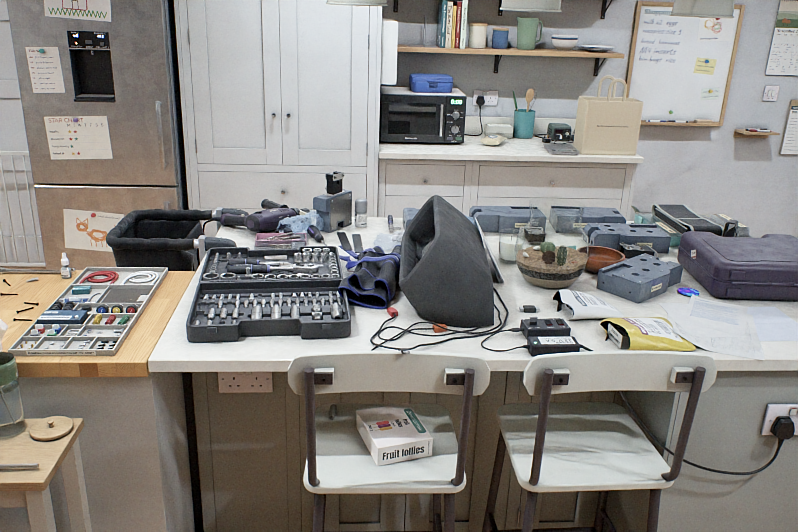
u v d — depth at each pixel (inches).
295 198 151.76
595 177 155.18
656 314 76.51
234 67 142.01
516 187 154.83
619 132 152.49
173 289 78.95
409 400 88.99
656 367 62.70
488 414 82.21
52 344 65.72
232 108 144.75
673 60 169.68
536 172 153.95
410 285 71.12
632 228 97.16
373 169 150.65
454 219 80.00
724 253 82.49
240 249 86.49
